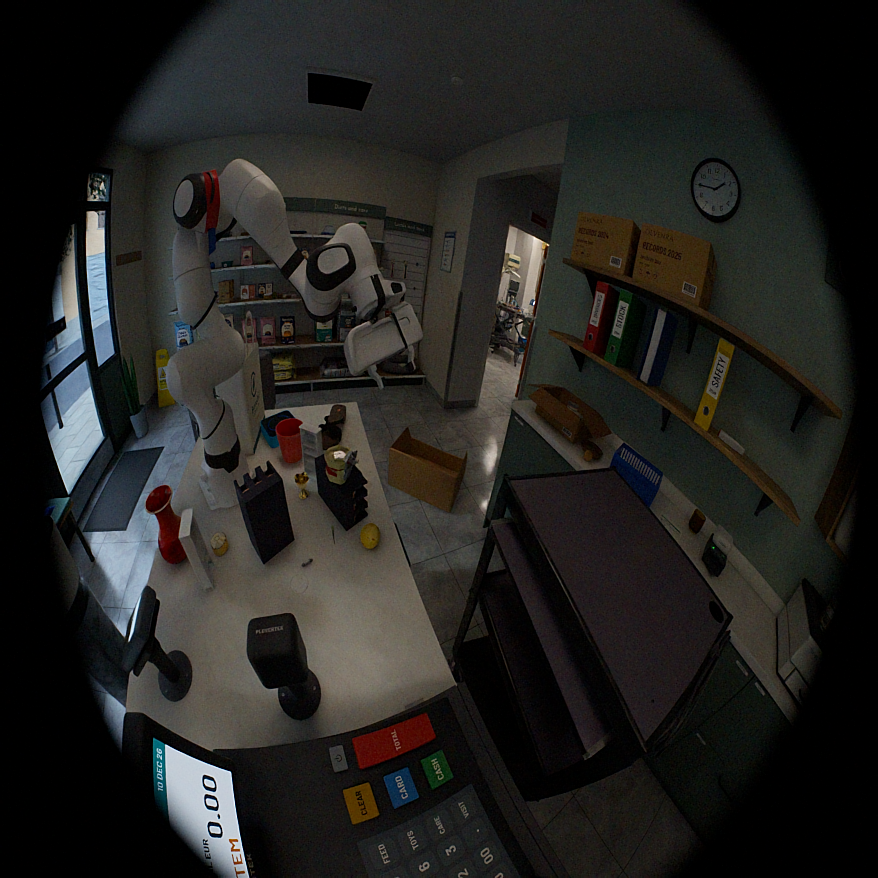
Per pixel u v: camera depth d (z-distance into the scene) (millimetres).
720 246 759
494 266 3097
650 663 367
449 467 2609
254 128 1757
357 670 427
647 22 377
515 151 1957
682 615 448
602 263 1201
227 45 557
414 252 3570
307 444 751
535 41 811
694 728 567
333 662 424
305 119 1866
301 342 3017
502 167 2143
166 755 52
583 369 1685
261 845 88
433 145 2597
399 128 2230
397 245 3412
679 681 323
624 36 521
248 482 493
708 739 485
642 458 1220
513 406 1695
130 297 1448
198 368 441
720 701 495
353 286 533
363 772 205
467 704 341
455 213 2983
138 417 1583
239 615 414
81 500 732
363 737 233
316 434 717
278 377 2955
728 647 528
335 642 456
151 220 1479
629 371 1251
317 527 664
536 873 142
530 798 472
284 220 471
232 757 145
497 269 3134
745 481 764
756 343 556
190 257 380
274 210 427
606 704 341
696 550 862
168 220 1647
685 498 1069
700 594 493
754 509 709
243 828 75
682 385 1078
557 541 615
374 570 615
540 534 626
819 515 345
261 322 2637
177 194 277
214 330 483
